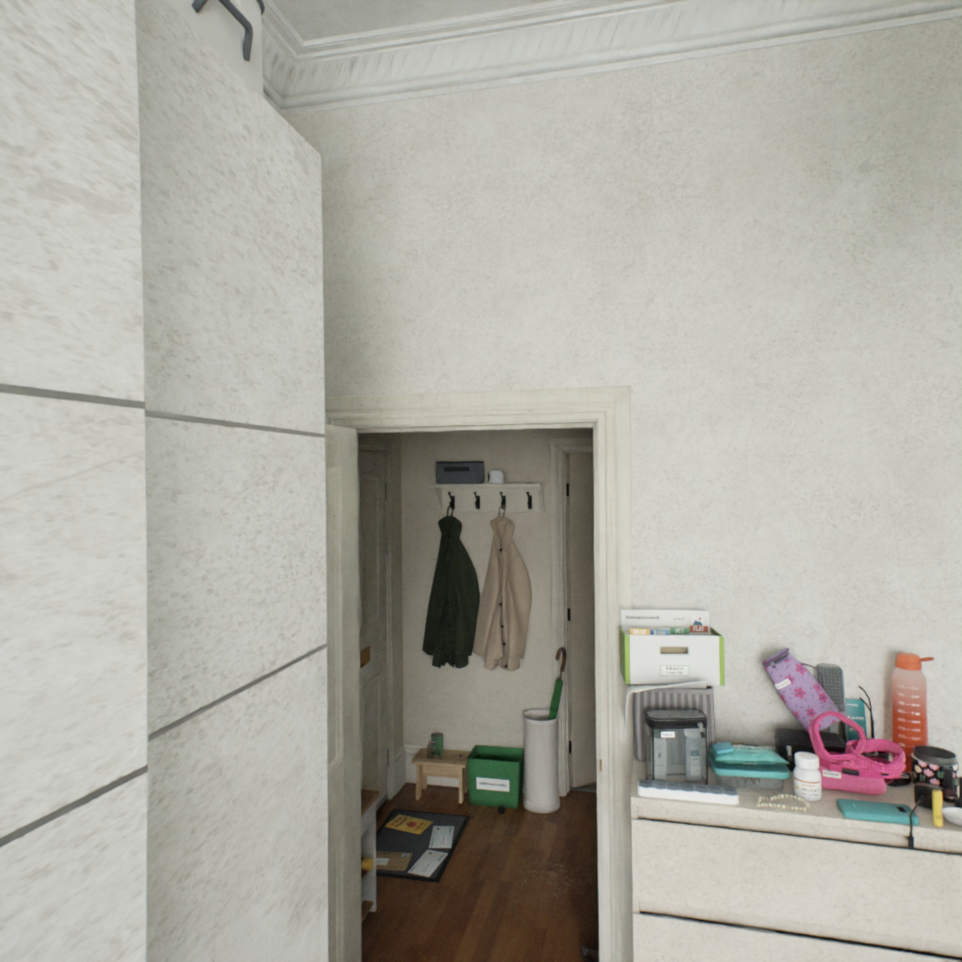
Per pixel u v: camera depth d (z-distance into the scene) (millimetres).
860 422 1912
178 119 832
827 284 1929
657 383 2030
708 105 1995
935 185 1871
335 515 2114
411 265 2195
